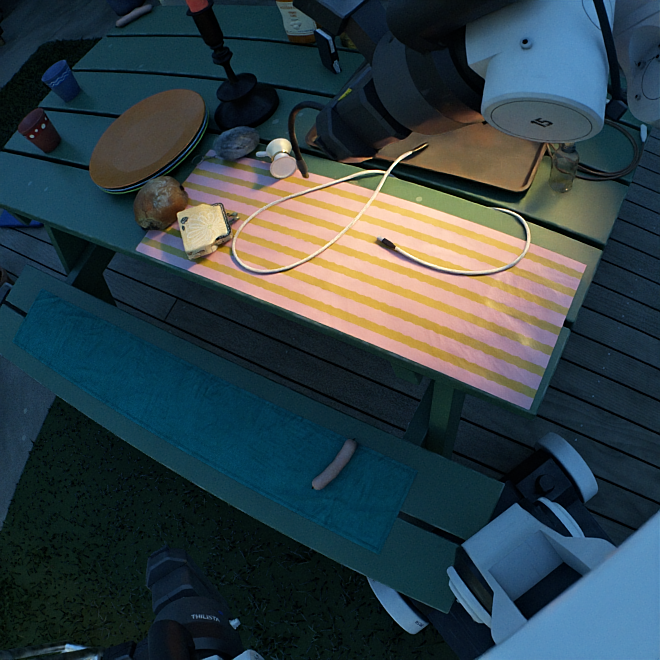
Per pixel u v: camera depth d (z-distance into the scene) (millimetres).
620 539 1309
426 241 698
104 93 815
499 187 704
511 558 611
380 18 262
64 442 1351
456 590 677
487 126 755
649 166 1608
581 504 1161
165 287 1481
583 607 70
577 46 193
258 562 1282
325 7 239
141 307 1464
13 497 1302
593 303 1470
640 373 1419
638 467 1355
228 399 941
